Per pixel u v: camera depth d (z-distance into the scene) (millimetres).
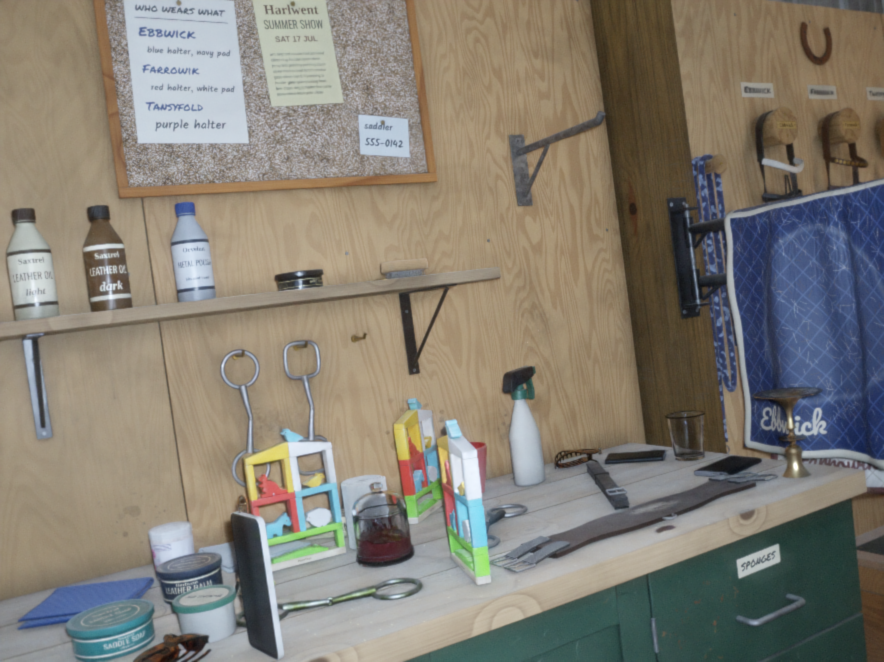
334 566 1296
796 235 1582
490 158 1823
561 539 1239
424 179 1726
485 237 1810
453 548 1244
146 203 1469
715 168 2022
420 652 1013
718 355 2089
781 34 2308
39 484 1370
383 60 1696
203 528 1499
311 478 1343
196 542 1492
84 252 1289
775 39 2295
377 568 1258
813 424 1599
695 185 2072
